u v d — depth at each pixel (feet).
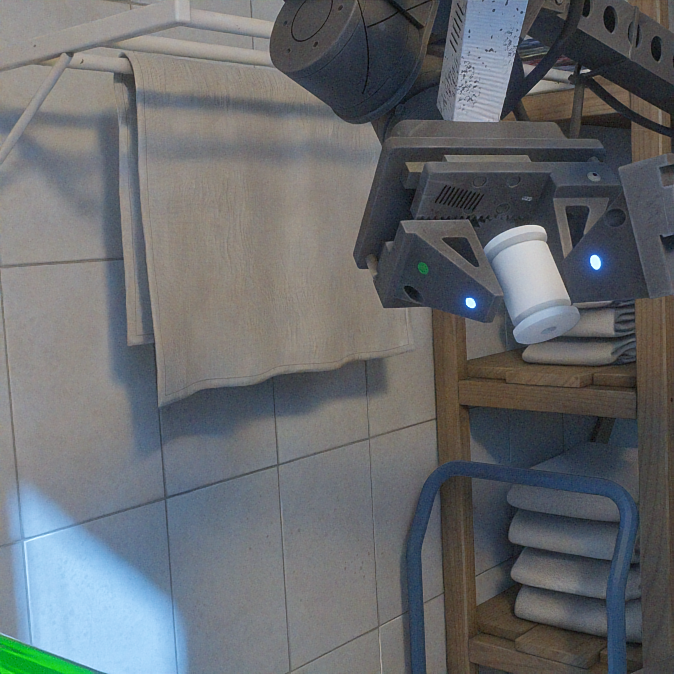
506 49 1.454
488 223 1.490
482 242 1.516
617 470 5.721
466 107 1.500
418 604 5.288
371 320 4.528
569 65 5.292
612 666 4.572
